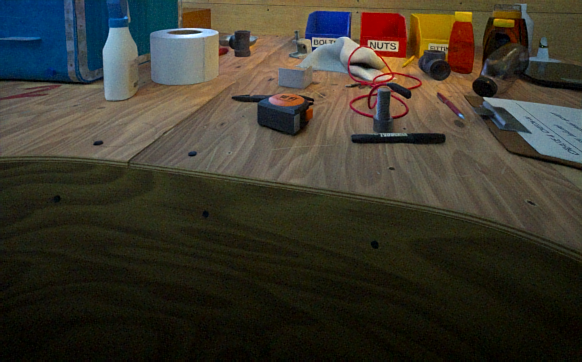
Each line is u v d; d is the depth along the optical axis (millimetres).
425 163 437
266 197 398
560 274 342
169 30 831
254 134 510
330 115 588
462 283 360
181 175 420
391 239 371
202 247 424
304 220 391
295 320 405
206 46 765
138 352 449
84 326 462
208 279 426
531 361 356
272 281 407
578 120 589
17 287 475
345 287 388
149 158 439
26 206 469
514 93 733
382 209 370
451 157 454
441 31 1252
